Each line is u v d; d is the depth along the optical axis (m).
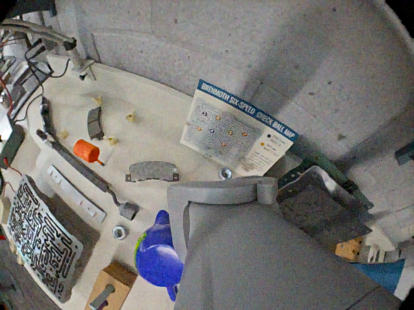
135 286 0.220
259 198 0.084
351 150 0.188
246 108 0.241
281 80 0.173
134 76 0.280
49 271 0.134
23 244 0.129
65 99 0.340
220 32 0.152
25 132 0.270
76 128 0.315
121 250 0.244
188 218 0.118
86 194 0.267
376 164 0.160
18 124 0.269
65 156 0.265
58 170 0.268
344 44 0.079
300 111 0.198
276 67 0.161
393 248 0.249
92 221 0.251
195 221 0.081
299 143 0.253
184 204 0.110
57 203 0.242
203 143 0.326
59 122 0.310
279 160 0.293
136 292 0.215
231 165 0.338
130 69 0.281
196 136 0.321
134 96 0.332
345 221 0.172
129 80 0.284
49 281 0.124
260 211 0.063
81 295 0.176
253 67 0.178
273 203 0.083
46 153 0.272
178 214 0.120
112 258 0.233
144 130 0.346
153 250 0.156
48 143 0.255
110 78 0.302
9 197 0.188
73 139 0.303
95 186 0.259
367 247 0.258
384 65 0.052
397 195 0.143
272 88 0.194
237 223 0.053
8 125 0.193
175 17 0.149
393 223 0.198
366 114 0.122
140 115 0.360
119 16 0.158
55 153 0.279
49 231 0.169
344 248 0.251
